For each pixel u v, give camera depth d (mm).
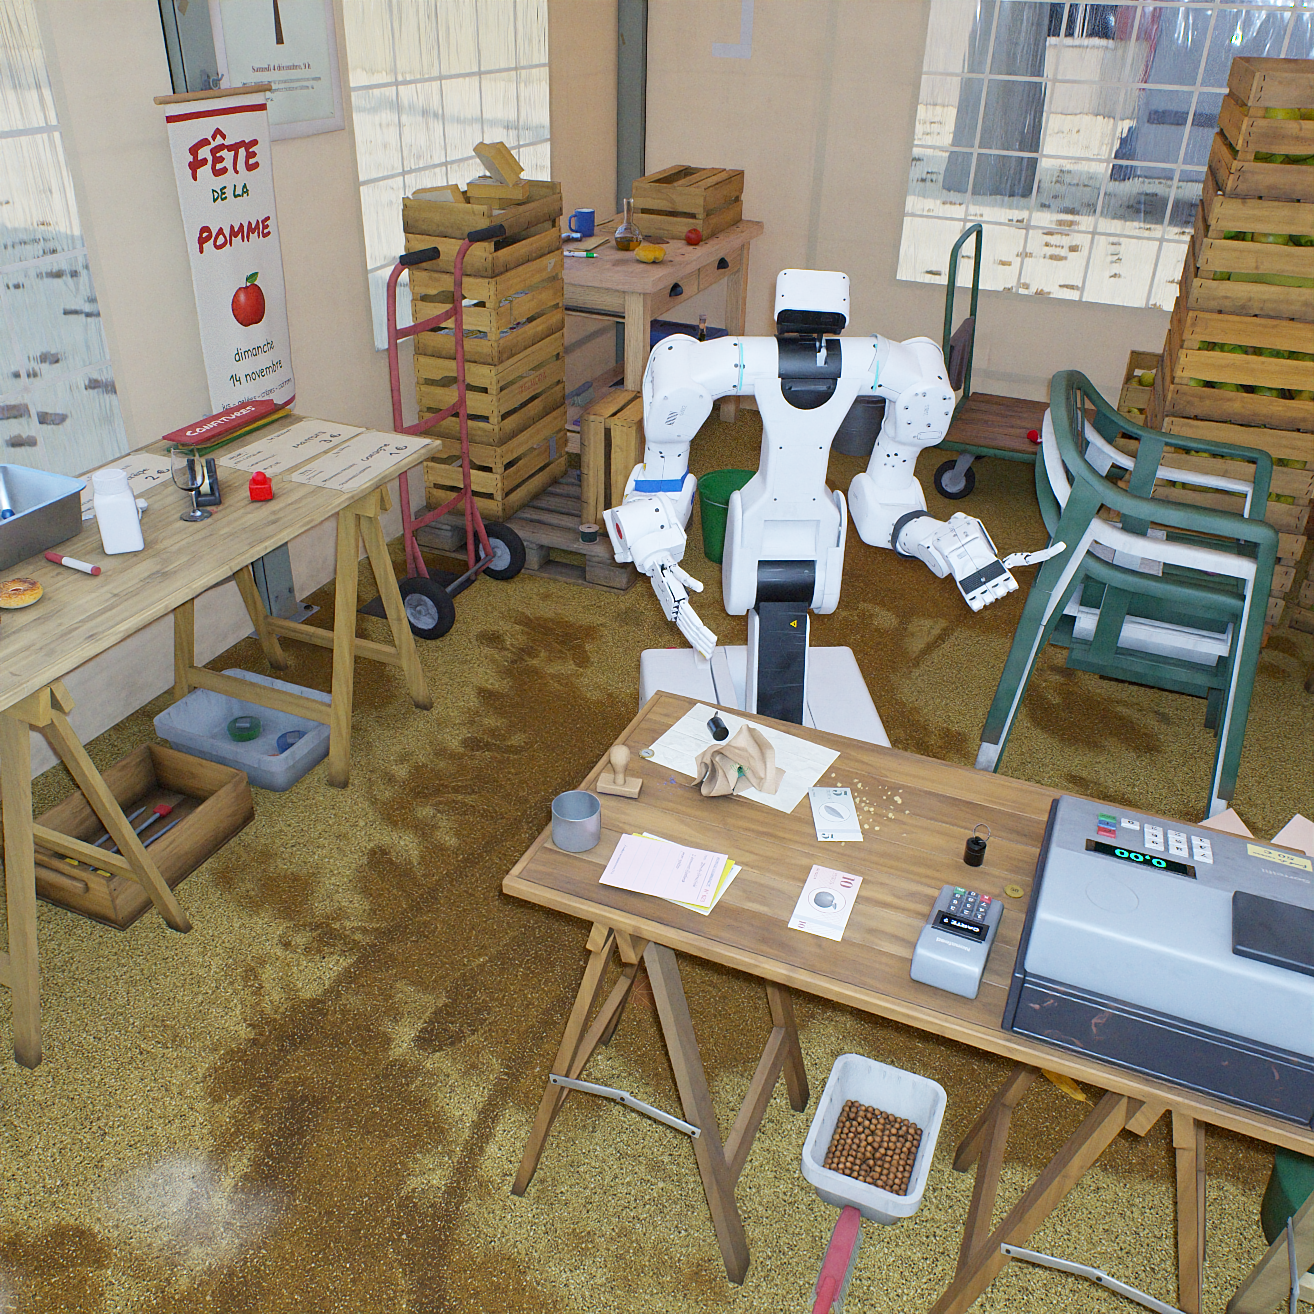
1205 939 1223
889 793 1722
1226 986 1203
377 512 2715
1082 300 4716
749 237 4843
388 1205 1963
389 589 2949
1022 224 4676
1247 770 3099
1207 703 3231
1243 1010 1208
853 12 4566
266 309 3204
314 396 3627
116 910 2459
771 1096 2170
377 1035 2270
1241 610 2531
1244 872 1353
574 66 4657
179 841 2588
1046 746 3172
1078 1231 1953
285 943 2474
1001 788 1740
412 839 2774
